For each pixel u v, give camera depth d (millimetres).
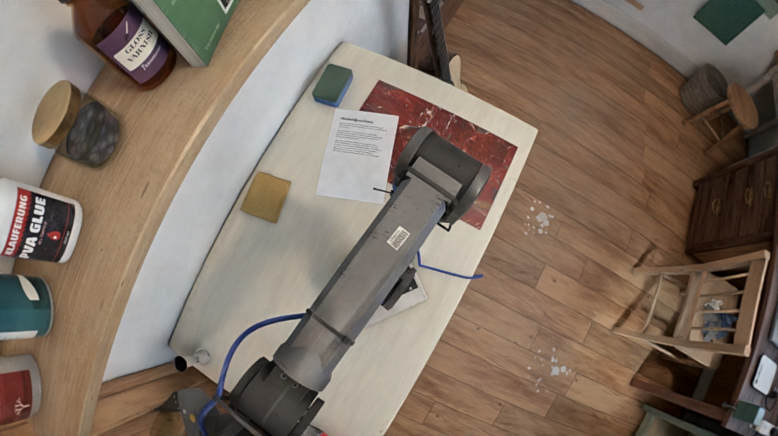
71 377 232
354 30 856
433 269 708
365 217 742
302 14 610
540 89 1736
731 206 1236
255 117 669
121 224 255
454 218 365
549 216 1627
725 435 1043
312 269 727
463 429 1474
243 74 286
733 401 768
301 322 289
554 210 1631
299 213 745
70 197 261
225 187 692
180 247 625
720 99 1437
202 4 236
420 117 774
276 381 265
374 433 669
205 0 238
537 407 1482
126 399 503
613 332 1524
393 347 699
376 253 301
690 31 1445
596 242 1603
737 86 1255
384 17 980
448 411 1490
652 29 1649
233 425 265
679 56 1666
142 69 242
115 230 255
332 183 754
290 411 256
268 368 275
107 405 447
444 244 731
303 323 287
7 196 160
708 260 1427
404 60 1424
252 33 282
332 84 758
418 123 772
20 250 183
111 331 251
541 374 1508
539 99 1726
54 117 187
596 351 1517
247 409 256
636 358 1501
